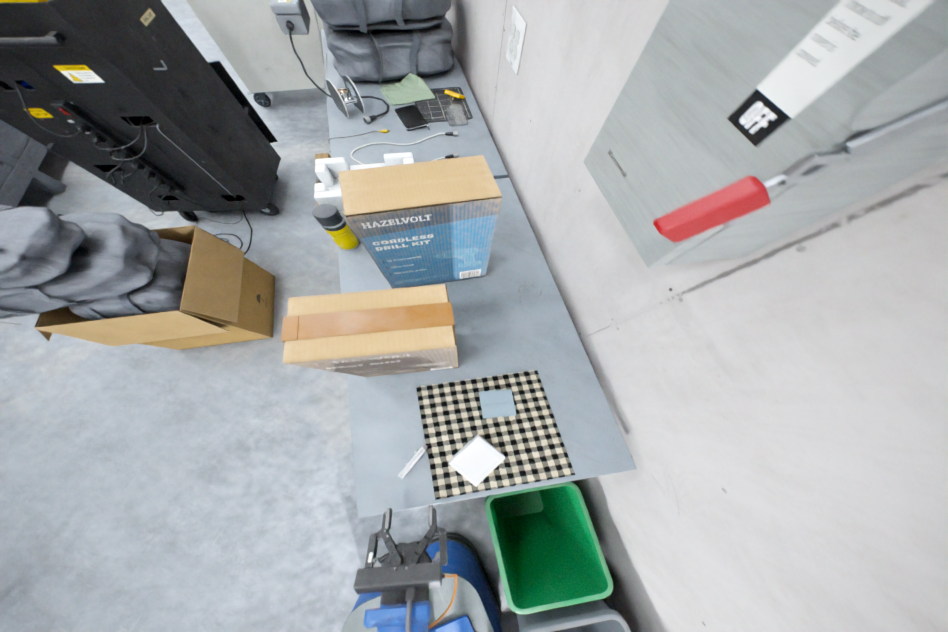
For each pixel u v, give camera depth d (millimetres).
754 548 447
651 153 312
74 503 1300
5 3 868
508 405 708
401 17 1081
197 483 1336
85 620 1137
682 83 262
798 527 375
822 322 304
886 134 166
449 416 709
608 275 655
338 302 436
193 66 1369
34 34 943
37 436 1416
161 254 1171
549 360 771
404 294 442
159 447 1399
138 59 1122
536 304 842
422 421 704
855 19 160
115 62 1043
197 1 1835
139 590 1176
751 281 363
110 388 1516
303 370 1562
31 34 942
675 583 674
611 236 613
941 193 218
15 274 782
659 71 281
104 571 1201
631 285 586
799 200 242
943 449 245
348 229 839
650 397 609
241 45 2079
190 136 1332
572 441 687
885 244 251
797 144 195
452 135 1163
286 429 1436
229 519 1278
